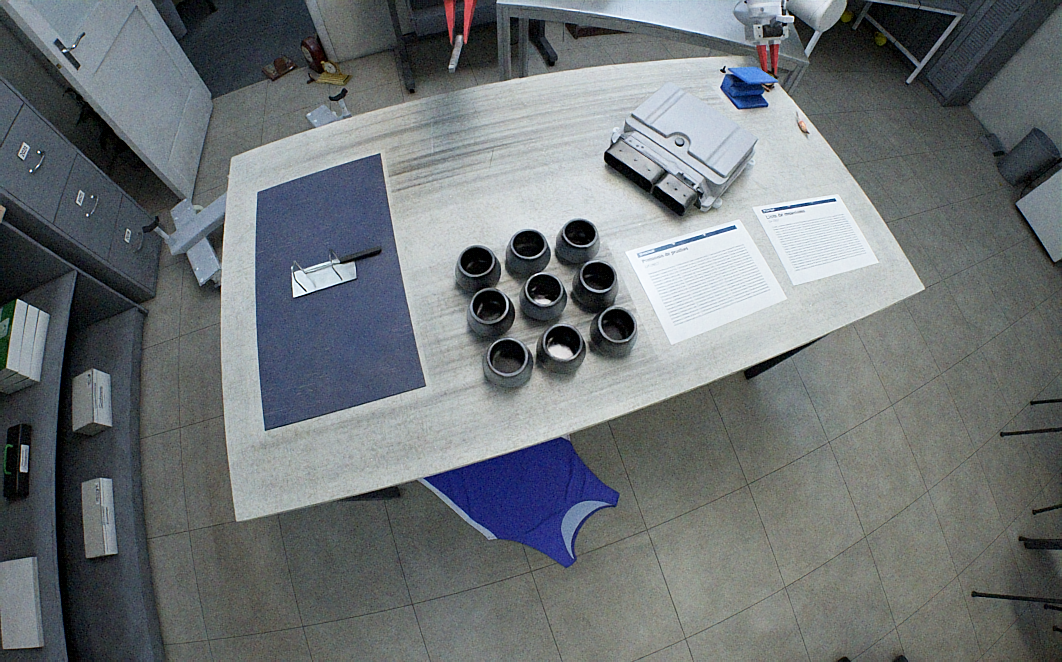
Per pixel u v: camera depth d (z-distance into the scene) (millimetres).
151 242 1768
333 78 2322
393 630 1272
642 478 1521
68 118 1701
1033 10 1719
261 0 2867
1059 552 1320
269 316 762
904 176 2244
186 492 1401
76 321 1502
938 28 2402
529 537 1422
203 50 2579
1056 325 1865
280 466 657
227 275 798
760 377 1686
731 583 1366
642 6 1287
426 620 1295
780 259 854
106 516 1209
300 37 2577
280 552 1349
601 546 1422
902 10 2624
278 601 1276
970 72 2304
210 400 1558
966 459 1538
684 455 1557
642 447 1567
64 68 1059
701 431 1594
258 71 2421
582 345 701
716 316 795
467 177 907
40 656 720
